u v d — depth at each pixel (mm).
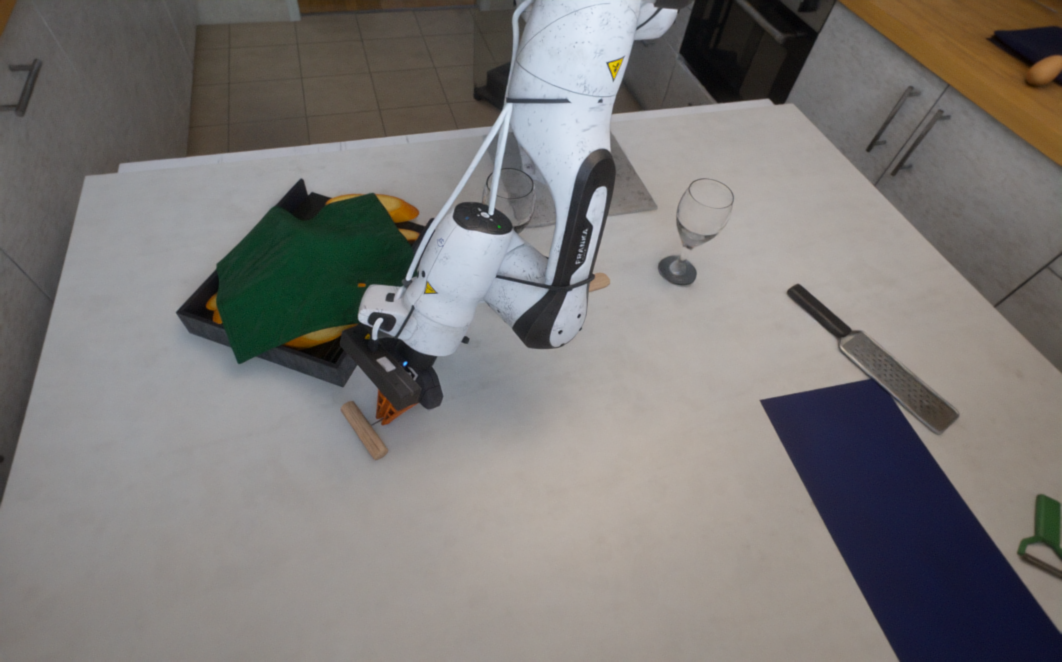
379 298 672
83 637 597
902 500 771
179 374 794
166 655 593
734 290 988
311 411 778
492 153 1148
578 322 681
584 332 903
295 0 2735
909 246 1099
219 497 696
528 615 646
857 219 1136
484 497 726
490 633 631
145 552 651
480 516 711
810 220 1122
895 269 1056
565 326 666
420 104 2456
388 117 2378
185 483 703
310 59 2598
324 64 2583
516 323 675
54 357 793
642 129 1263
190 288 887
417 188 1078
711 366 884
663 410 828
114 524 667
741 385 867
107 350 807
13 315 890
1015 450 837
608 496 741
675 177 1168
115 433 734
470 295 642
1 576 626
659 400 838
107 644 595
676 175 1172
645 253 1024
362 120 2349
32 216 992
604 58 523
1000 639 674
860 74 1397
